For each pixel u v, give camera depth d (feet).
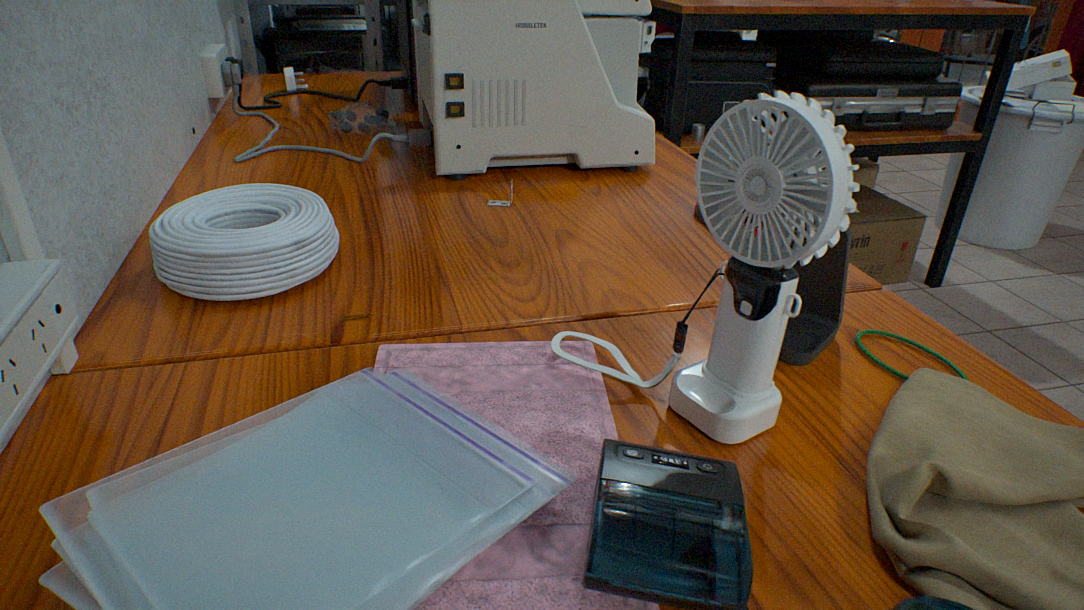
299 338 1.929
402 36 4.473
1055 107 8.226
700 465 1.334
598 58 2.999
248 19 5.192
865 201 8.140
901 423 1.596
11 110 1.665
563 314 2.086
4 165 1.527
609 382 1.780
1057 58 8.354
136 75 2.644
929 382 1.768
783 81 7.208
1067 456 1.503
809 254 1.363
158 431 1.566
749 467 1.511
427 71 3.192
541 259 2.425
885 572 1.270
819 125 1.266
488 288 2.222
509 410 1.645
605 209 2.870
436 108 2.943
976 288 8.086
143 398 1.672
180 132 3.211
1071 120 8.096
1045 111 8.195
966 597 1.185
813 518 1.384
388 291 2.187
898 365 1.885
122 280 2.208
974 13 6.517
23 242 1.580
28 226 1.609
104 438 1.540
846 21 6.266
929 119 7.149
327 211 2.305
